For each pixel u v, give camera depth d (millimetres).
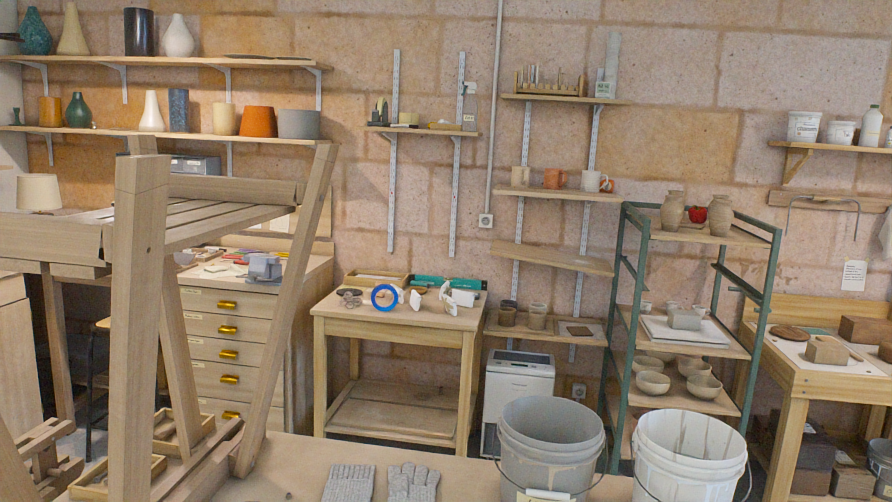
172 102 2850
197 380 2635
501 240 2934
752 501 2614
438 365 3122
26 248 647
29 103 3181
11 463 813
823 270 2725
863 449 2709
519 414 1239
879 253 2670
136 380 692
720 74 2625
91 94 3113
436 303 2681
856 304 2690
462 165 2888
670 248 2816
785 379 2270
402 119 2745
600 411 2944
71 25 2889
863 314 2694
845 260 2697
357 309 2533
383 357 3161
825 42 2528
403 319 2443
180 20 2805
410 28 2791
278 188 1159
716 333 2357
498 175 2869
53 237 638
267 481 1217
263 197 1168
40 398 2753
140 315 661
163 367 3039
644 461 1091
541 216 2879
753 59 2589
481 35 2748
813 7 2507
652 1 2605
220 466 1176
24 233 643
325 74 2898
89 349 2550
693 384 2348
